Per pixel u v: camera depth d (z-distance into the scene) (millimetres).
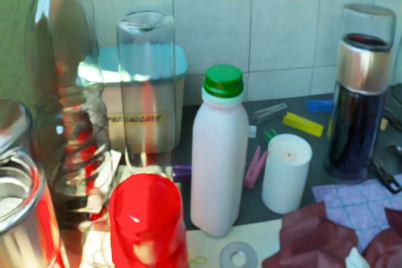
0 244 146
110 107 449
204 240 325
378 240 226
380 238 226
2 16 380
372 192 325
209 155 300
